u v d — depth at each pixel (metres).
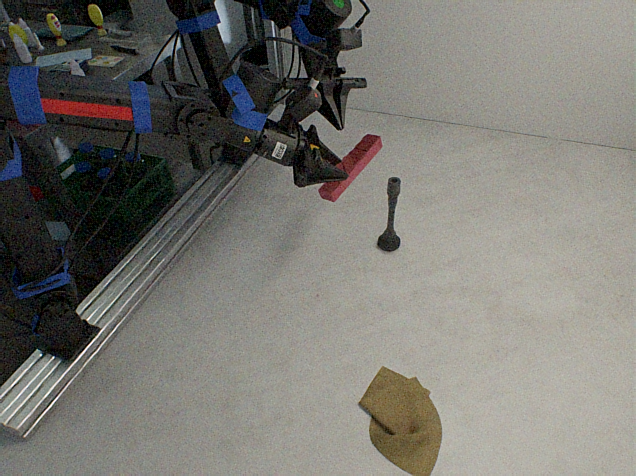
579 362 0.761
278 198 1.107
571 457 0.653
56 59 1.547
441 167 1.175
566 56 1.113
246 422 0.708
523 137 1.263
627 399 0.712
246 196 1.118
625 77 1.098
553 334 0.802
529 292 0.871
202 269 0.946
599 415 0.696
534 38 1.113
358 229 1.017
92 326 0.793
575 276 0.896
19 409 0.698
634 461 0.646
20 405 0.699
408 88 1.310
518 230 0.996
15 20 1.872
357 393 0.736
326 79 0.780
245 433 0.696
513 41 1.134
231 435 0.694
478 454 0.661
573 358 0.767
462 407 0.713
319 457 0.666
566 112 1.198
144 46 1.613
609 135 1.197
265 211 1.074
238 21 3.040
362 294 0.883
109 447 0.688
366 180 1.147
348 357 0.784
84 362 0.777
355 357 0.783
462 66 1.217
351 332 0.821
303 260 0.954
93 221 1.793
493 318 0.831
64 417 0.725
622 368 0.750
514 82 1.196
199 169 2.021
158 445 0.687
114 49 1.603
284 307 0.867
